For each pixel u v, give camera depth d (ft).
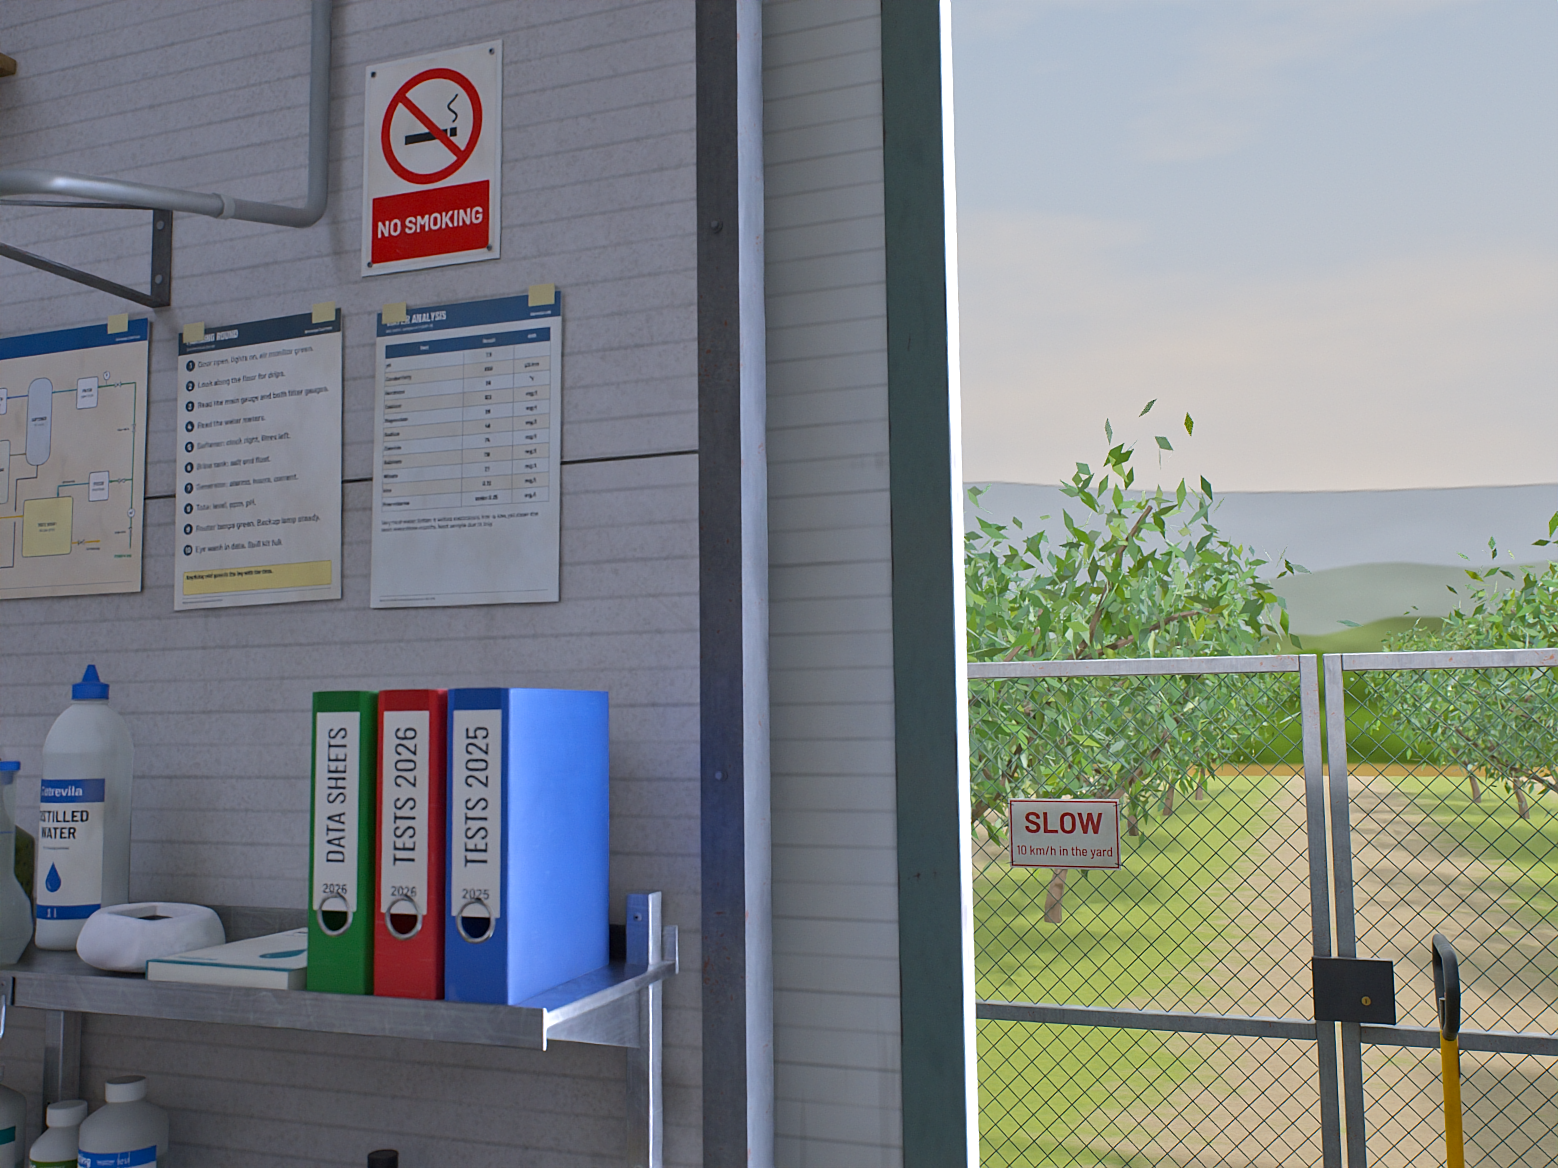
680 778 4.114
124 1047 4.752
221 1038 4.614
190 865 4.719
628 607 4.222
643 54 4.368
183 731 4.778
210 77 4.986
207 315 4.897
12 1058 4.922
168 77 5.056
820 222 4.486
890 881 4.222
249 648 4.710
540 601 4.309
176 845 4.747
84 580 4.968
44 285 5.185
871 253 4.415
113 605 4.936
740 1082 3.963
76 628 4.987
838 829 4.293
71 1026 4.709
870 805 4.264
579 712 3.843
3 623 5.113
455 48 4.608
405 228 4.615
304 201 4.789
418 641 4.475
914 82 4.392
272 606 4.691
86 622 4.973
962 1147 4.059
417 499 4.500
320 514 4.630
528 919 3.499
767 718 4.232
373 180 4.678
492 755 3.448
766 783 4.200
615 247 4.344
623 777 4.180
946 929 4.130
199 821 4.722
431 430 4.504
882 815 4.248
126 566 4.906
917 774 4.200
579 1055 4.153
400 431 4.546
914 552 4.262
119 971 3.943
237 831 4.663
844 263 4.445
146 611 4.881
